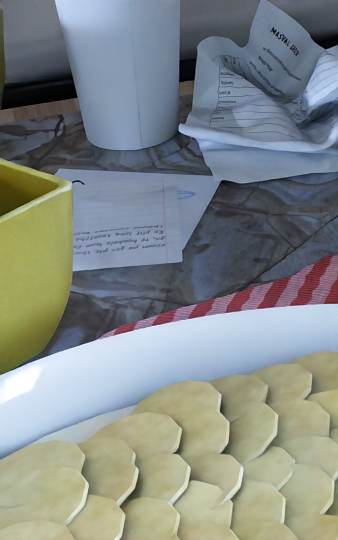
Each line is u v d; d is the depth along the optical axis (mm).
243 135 812
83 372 551
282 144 797
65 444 516
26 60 937
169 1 800
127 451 507
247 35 959
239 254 717
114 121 832
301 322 562
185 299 682
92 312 679
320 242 721
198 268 708
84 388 552
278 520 466
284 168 799
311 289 673
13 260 592
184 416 526
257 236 732
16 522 489
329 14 962
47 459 512
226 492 481
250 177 793
